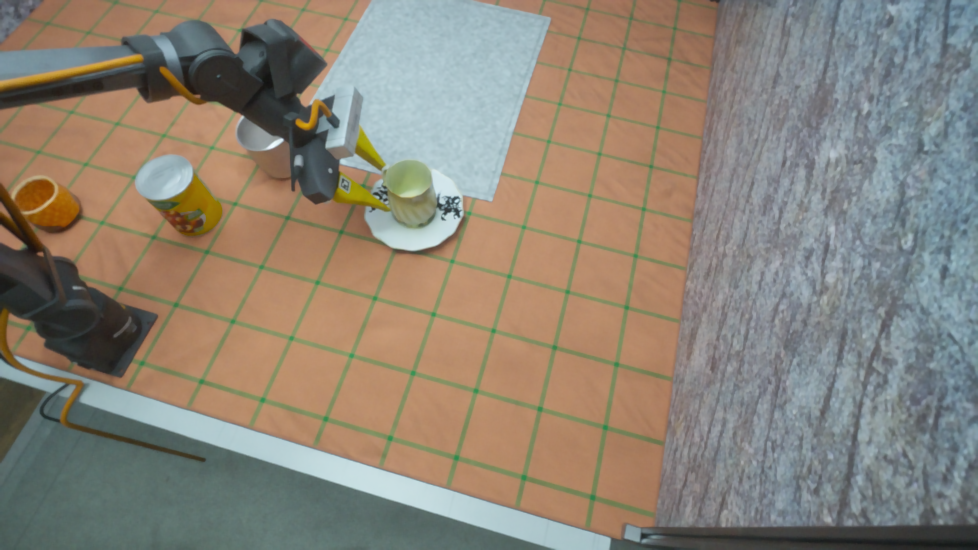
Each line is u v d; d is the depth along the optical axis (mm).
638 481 667
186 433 671
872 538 261
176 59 483
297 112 608
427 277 779
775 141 582
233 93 540
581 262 801
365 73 948
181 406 683
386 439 676
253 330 732
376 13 1018
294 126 598
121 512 1403
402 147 878
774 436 420
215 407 684
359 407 692
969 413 247
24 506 1398
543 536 637
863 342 340
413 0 1039
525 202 845
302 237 800
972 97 298
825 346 383
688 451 599
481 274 785
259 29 536
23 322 722
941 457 256
